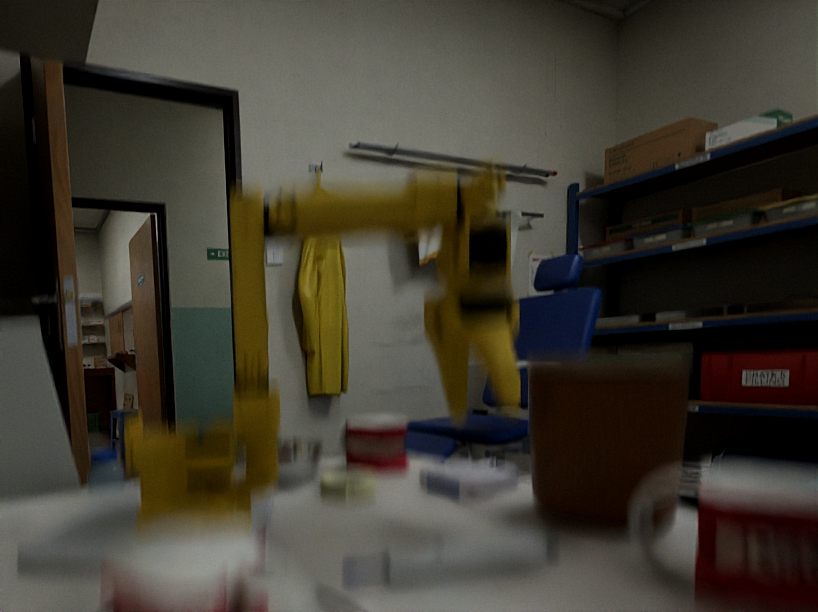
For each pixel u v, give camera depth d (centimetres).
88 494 53.7
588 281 302.1
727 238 225.8
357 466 57.7
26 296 183.9
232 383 376.8
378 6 232.1
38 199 183.1
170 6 196.1
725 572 24.5
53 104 105.0
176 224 351.6
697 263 270.8
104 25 187.3
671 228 245.5
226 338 372.3
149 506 37.5
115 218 579.7
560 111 282.5
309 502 46.6
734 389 231.5
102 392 709.6
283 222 33.6
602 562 30.6
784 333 242.2
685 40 268.1
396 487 50.5
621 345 308.0
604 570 29.5
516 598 26.7
